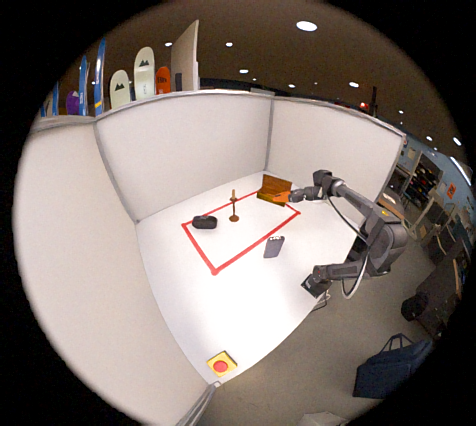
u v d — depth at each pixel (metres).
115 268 0.271
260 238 0.683
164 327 0.333
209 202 0.882
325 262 0.578
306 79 2.149
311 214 0.825
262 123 0.925
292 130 0.863
